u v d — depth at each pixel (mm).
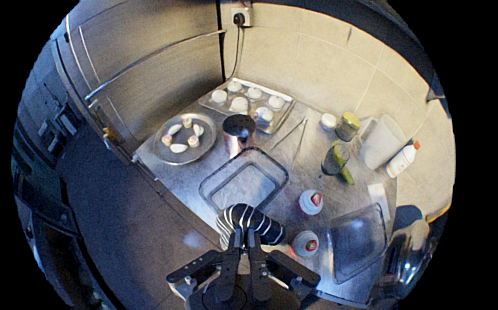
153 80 438
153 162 451
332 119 478
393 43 131
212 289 82
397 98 257
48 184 785
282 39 427
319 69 434
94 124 803
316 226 327
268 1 308
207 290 81
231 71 713
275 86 631
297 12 296
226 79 732
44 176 739
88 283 497
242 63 634
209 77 660
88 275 568
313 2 225
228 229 199
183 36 407
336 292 210
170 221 1143
